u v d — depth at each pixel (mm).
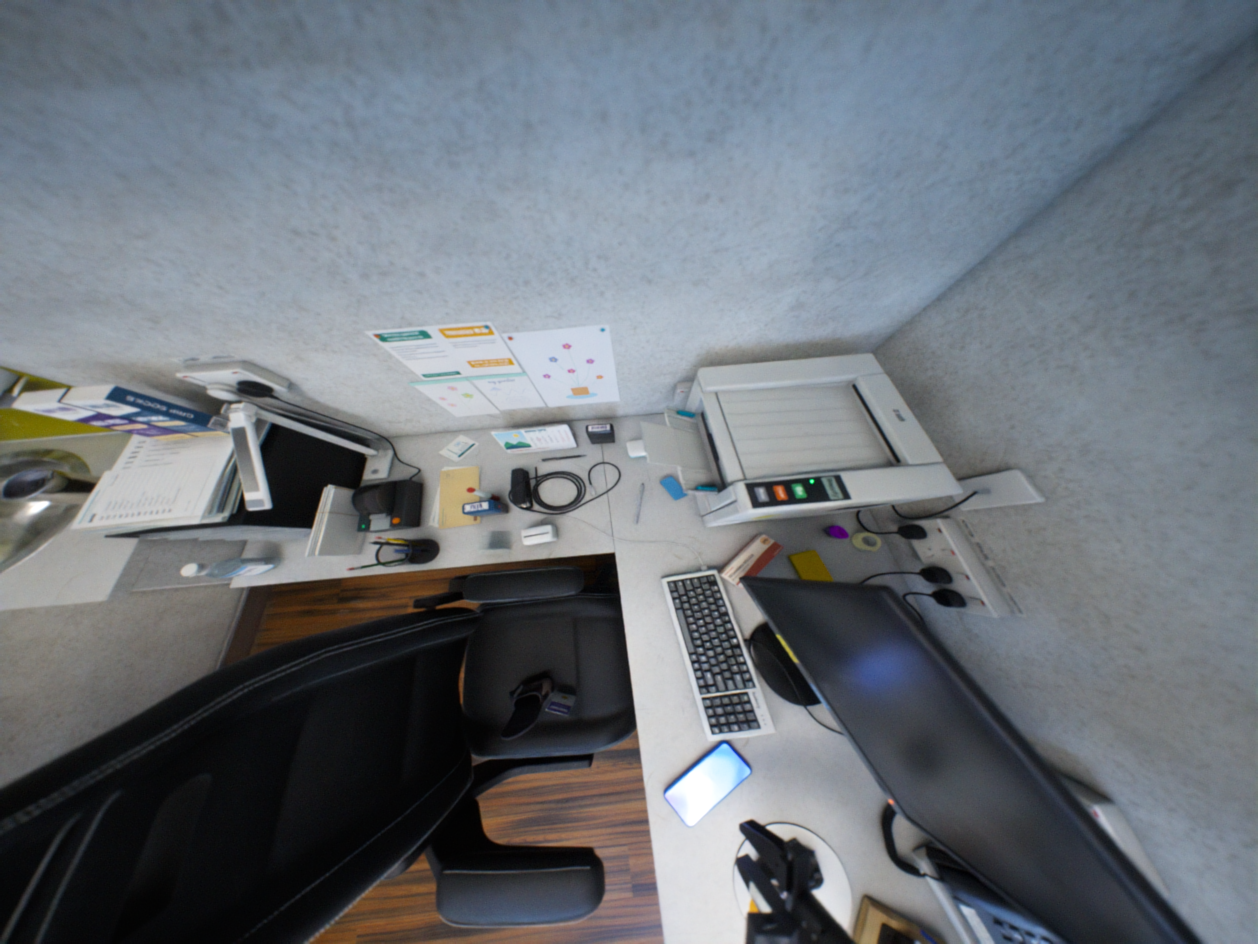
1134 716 382
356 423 788
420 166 293
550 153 292
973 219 397
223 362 524
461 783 594
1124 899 241
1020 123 303
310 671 451
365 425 803
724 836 521
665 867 507
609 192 329
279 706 446
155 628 1050
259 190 300
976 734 294
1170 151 301
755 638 634
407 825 503
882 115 287
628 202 340
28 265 347
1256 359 276
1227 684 316
